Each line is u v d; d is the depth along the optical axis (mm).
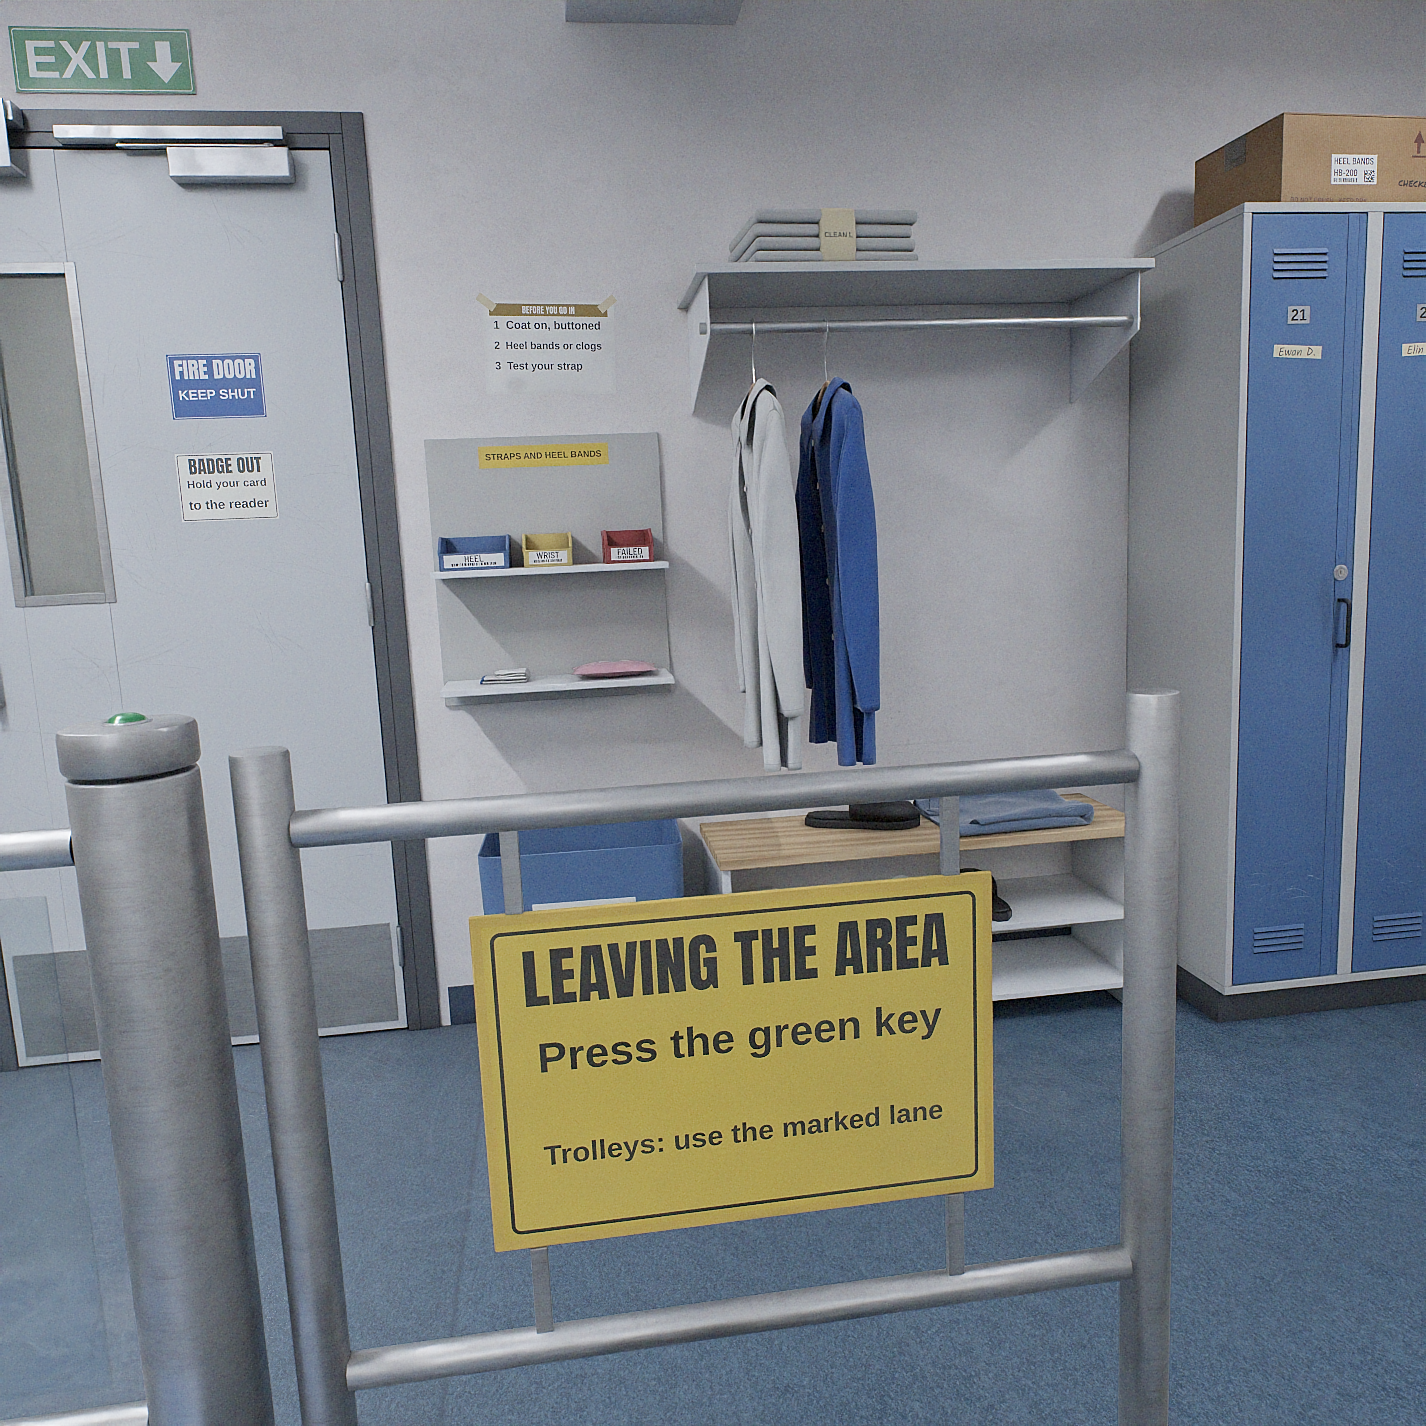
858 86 2542
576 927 967
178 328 2401
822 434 2296
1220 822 2466
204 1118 911
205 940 909
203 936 907
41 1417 965
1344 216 2280
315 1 2358
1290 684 2410
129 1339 1655
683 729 2694
